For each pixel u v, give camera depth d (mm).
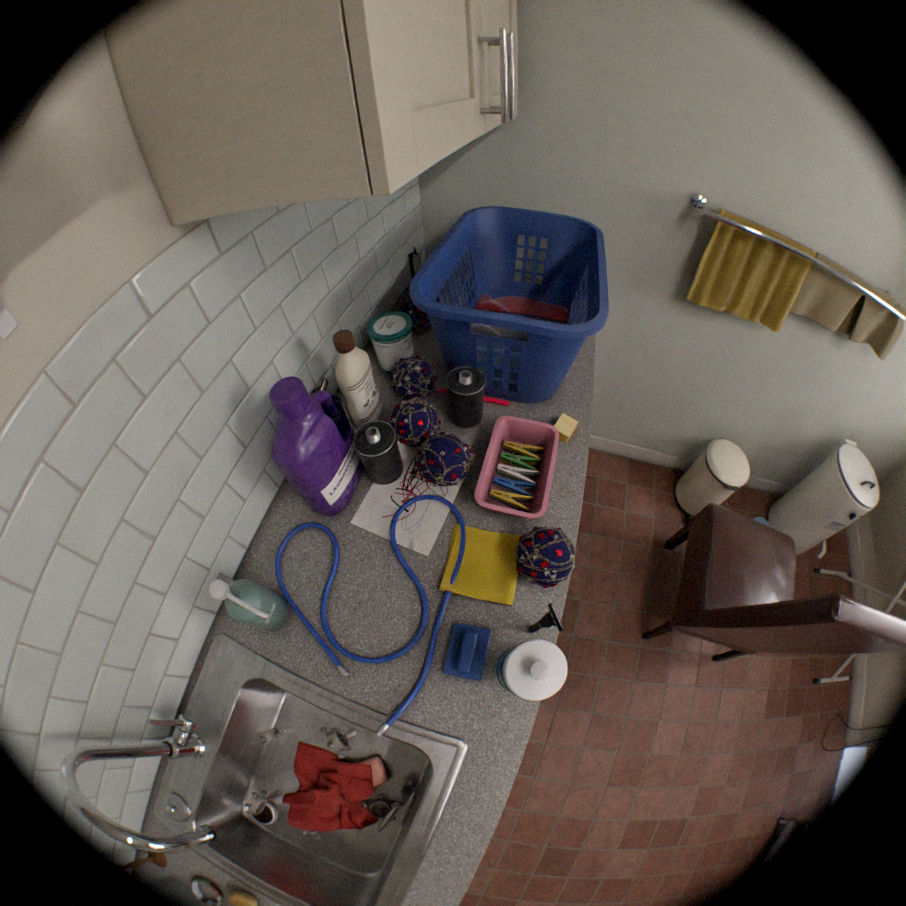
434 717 483
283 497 735
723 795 736
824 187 469
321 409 569
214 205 313
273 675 523
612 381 1425
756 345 999
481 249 996
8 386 195
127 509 381
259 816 440
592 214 914
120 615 365
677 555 1440
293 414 522
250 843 364
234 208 313
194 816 333
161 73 167
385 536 674
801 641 537
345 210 702
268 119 222
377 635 569
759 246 690
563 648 1280
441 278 786
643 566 1435
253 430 625
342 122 220
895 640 265
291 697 634
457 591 597
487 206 927
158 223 326
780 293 753
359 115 217
